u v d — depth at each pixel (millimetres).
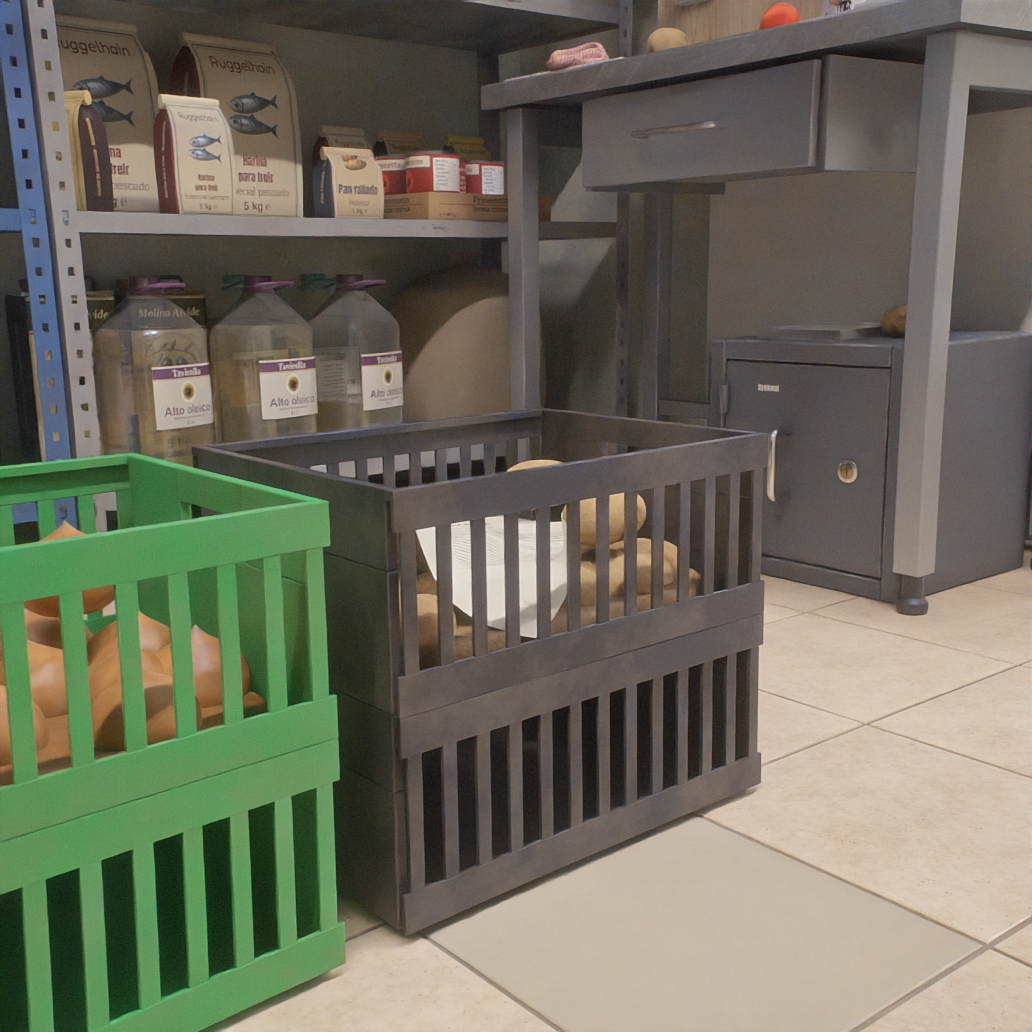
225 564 765
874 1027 812
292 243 2594
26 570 689
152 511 996
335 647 924
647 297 2470
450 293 2488
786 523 1891
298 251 2605
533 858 974
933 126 1589
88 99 2004
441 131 2793
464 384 2506
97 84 2119
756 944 904
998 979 867
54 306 1858
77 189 2002
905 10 1561
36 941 726
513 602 923
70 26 2128
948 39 1562
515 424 1287
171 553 741
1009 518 1918
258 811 923
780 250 2351
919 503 1672
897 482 1693
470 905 938
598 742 1005
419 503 853
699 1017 820
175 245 2435
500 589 999
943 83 1573
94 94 2118
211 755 778
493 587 1000
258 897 941
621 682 1011
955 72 1566
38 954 728
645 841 1058
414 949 901
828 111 1717
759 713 1350
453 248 2859
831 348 1784
